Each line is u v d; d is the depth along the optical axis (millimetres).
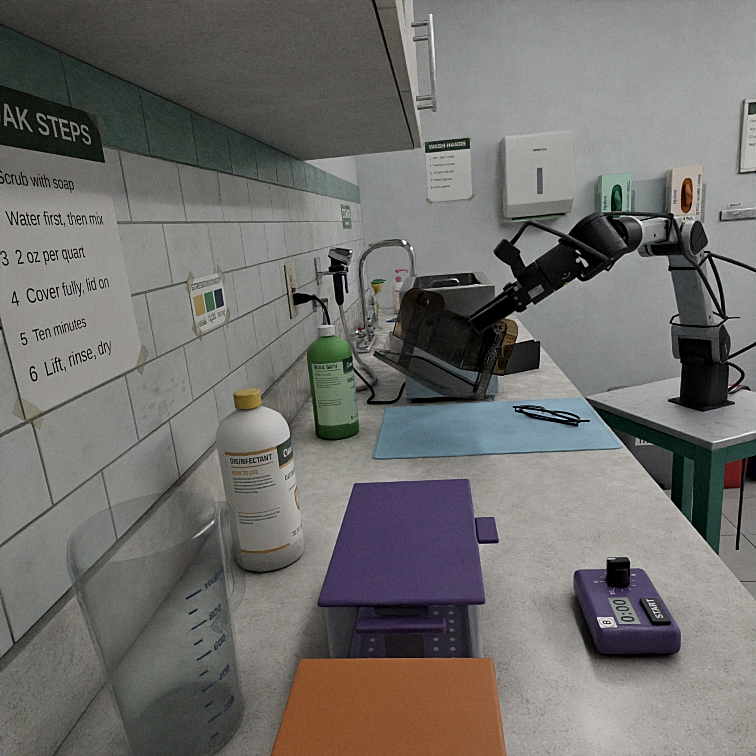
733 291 2687
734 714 453
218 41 566
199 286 834
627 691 484
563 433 1046
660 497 795
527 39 2496
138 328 663
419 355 1266
